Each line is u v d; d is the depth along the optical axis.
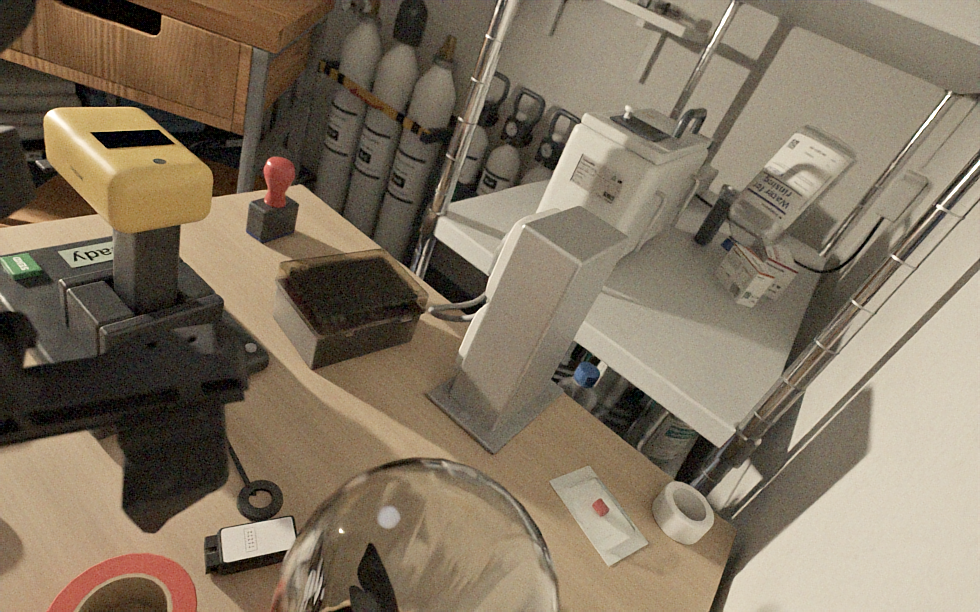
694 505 0.525
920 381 0.413
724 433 0.609
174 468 0.171
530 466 0.511
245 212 0.673
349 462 0.446
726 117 1.454
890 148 1.277
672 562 0.482
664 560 0.480
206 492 0.171
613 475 0.540
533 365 0.487
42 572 0.317
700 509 0.518
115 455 0.384
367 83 1.944
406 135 1.842
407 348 0.581
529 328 0.463
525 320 0.463
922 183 0.989
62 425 0.165
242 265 0.592
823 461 0.490
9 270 0.447
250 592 0.347
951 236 0.609
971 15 0.410
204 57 0.891
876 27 0.585
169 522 0.362
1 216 0.175
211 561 0.343
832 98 1.313
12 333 0.165
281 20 0.933
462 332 0.636
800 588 0.362
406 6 1.730
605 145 0.713
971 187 0.435
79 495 0.356
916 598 0.250
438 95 1.752
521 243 0.444
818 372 0.540
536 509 0.475
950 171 0.873
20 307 0.428
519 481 0.493
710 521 0.501
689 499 0.527
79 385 0.163
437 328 0.626
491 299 0.478
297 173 1.508
